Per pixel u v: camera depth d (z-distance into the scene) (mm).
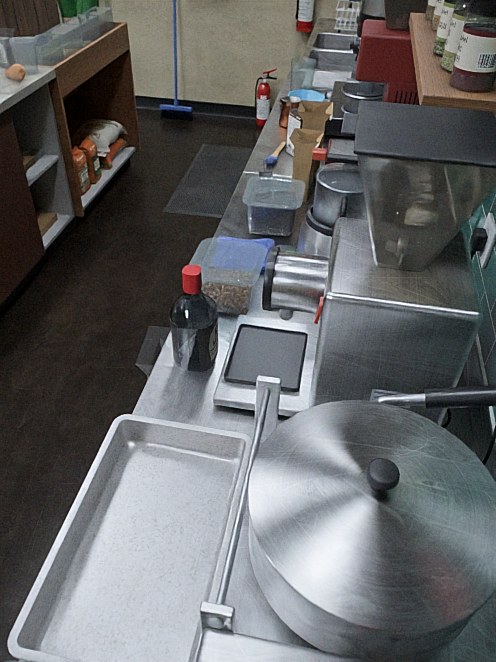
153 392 1087
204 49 4442
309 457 688
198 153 4139
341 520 620
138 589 793
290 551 601
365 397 967
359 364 920
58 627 751
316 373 955
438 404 781
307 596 569
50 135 2872
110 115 3789
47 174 3025
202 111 4762
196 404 1066
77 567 814
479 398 762
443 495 650
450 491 656
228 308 1272
